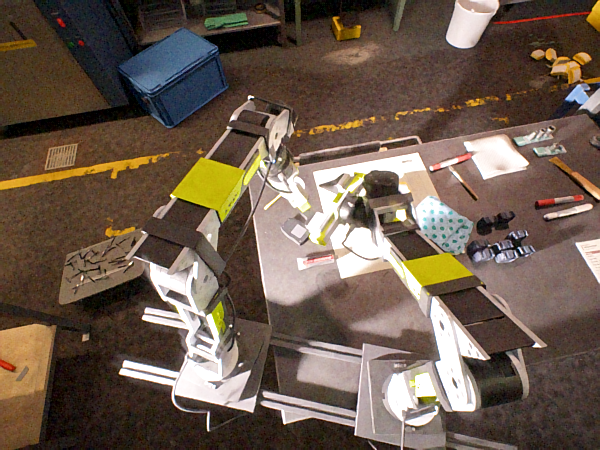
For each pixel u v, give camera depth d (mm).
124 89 2174
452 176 978
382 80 2417
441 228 861
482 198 939
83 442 1406
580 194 935
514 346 288
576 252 854
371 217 515
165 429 1419
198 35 2224
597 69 2400
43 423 1252
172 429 1418
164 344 1586
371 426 656
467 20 2370
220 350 570
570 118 1072
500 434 1373
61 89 2009
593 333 759
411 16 2779
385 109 2277
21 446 1196
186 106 2248
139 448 1390
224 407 1452
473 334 307
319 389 723
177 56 2124
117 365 1548
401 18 2770
